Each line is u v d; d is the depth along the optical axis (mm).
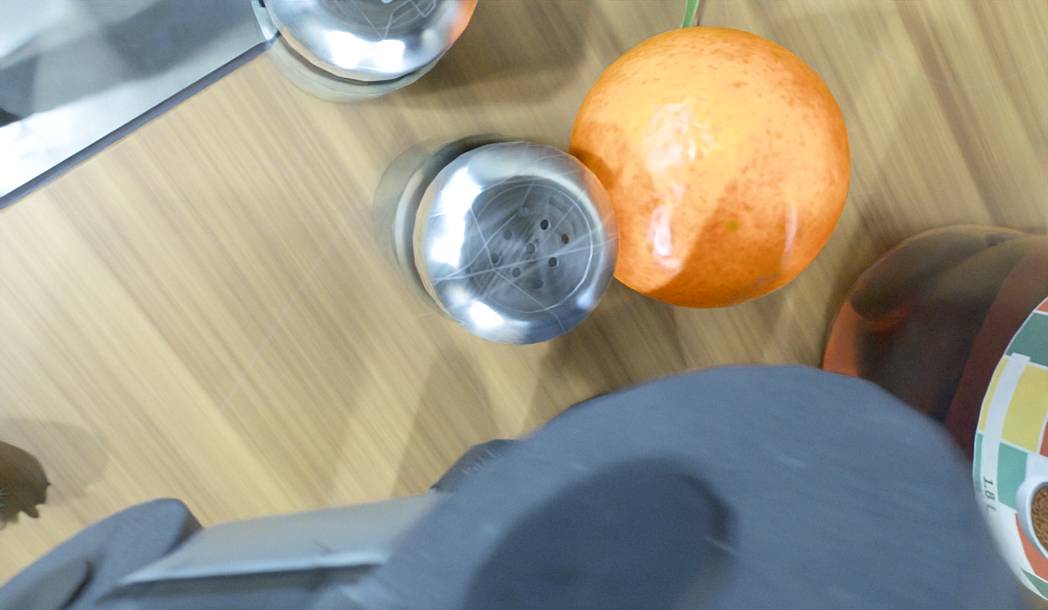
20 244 228
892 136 288
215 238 240
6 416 234
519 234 173
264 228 243
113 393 240
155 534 55
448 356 262
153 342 240
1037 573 218
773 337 289
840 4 276
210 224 239
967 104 293
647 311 276
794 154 191
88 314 235
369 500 263
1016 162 302
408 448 263
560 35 255
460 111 251
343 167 245
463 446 268
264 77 236
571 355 272
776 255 202
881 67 283
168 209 236
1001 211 303
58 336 234
